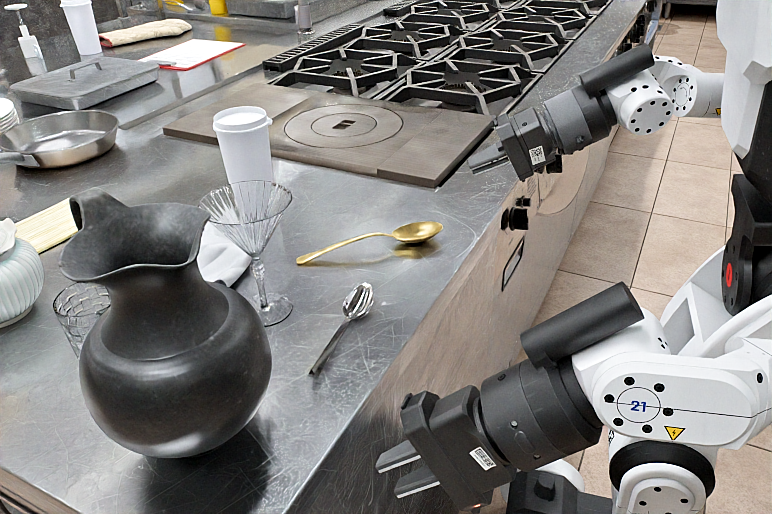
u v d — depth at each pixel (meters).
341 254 0.938
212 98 1.623
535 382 0.495
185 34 2.215
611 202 2.853
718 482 1.574
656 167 3.153
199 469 0.611
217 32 2.226
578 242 2.568
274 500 0.579
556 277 2.360
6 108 1.398
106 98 1.596
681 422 0.437
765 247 0.695
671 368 0.431
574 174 1.838
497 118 0.894
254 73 1.806
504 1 2.538
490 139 1.328
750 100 0.577
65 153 1.217
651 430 0.446
